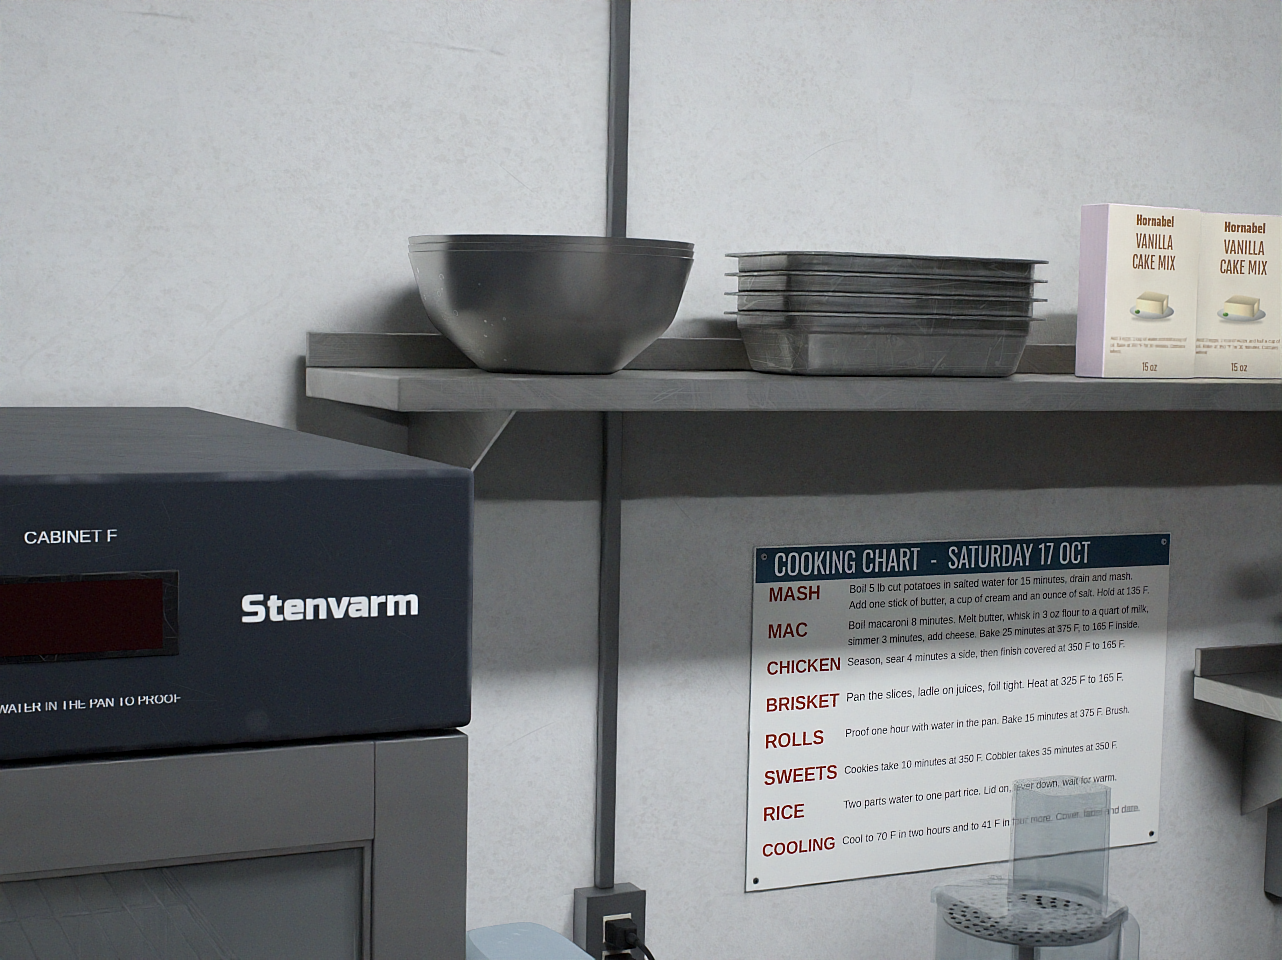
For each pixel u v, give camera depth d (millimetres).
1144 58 2396
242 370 1949
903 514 2297
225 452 1278
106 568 1094
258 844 1144
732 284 2176
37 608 1078
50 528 1079
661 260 1794
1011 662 2376
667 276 1811
